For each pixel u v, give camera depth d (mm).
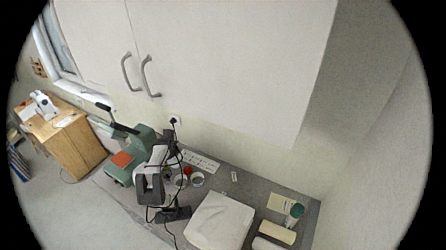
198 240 757
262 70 391
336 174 860
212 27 386
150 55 528
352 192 624
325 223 787
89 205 1943
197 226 797
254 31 349
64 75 2103
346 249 489
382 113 580
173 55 487
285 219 890
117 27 524
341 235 569
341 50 555
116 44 574
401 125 429
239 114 498
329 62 596
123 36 535
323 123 741
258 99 440
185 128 1257
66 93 2117
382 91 557
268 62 374
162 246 1648
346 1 467
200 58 450
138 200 653
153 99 656
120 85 712
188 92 545
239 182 1126
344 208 641
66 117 1945
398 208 327
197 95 534
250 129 512
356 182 621
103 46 615
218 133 1115
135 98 1344
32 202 1912
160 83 583
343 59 567
